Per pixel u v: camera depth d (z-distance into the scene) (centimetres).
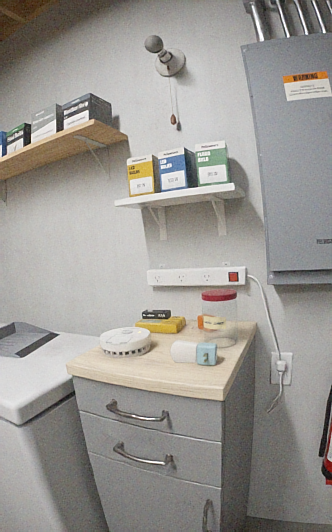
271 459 90.1
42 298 127.6
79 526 65.1
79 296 117.5
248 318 89.3
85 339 99.0
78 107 88.0
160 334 84.0
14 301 137.5
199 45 84.3
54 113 93.1
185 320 91.4
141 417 54.9
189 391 52.6
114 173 103.9
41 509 59.1
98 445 66.6
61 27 108.2
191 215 93.5
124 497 66.0
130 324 108.3
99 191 107.6
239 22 77.2
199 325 85.3
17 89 123.3
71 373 65.5
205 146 76.9
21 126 100.5
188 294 97.1
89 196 109.8
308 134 64.9
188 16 84.0
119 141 100.6
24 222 127.7
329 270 68.9
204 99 86.6
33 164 114.0
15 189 128.6
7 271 137.3
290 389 85.4
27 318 134.4
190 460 55.5
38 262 126.1
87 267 113.9
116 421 62.8
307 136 65.0
